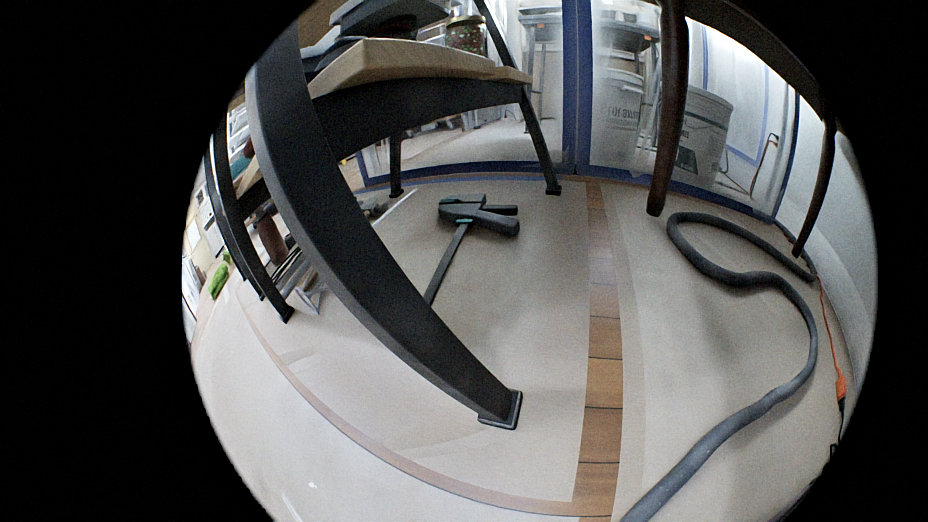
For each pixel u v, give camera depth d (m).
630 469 0.147
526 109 0.392
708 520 0.073
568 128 0.521
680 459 0.142
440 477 0.147
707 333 0.244
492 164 0.632
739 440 0.131
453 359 0.131
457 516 0.117
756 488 0.068
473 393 0.144
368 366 0.225
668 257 0.357
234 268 0.481
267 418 0.117
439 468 0.153
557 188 0.516
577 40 0.348
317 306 0.285
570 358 0.240
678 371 0.214
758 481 0.074
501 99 0.271
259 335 0.224
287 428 0.127
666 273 0.329
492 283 0.323
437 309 0.292
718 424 0.146
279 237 0.391
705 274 0.324
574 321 0.274
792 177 0.384
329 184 0.062
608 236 0.402
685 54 0.185
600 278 0.326
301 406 0.161
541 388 0.217
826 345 0.144
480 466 0.159
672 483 0.112
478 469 0.156
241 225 0.111
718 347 0.226
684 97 0.256
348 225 0.073
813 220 0.253
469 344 0.255
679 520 0.089
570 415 0.195
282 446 0.101
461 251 0.378
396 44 0.052
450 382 0.125
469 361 0.146
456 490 0.139
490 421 0.180
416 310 0.109
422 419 0.188
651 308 0.282
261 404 0.127
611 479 0.144
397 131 0.109
